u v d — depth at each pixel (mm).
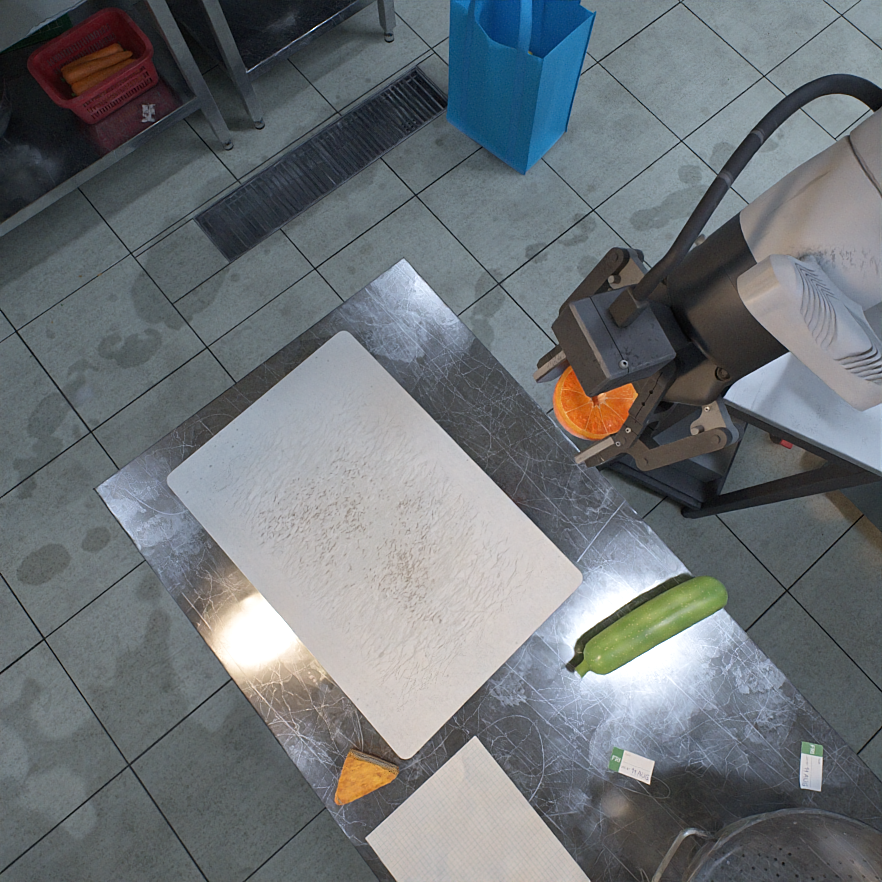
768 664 677
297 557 679
